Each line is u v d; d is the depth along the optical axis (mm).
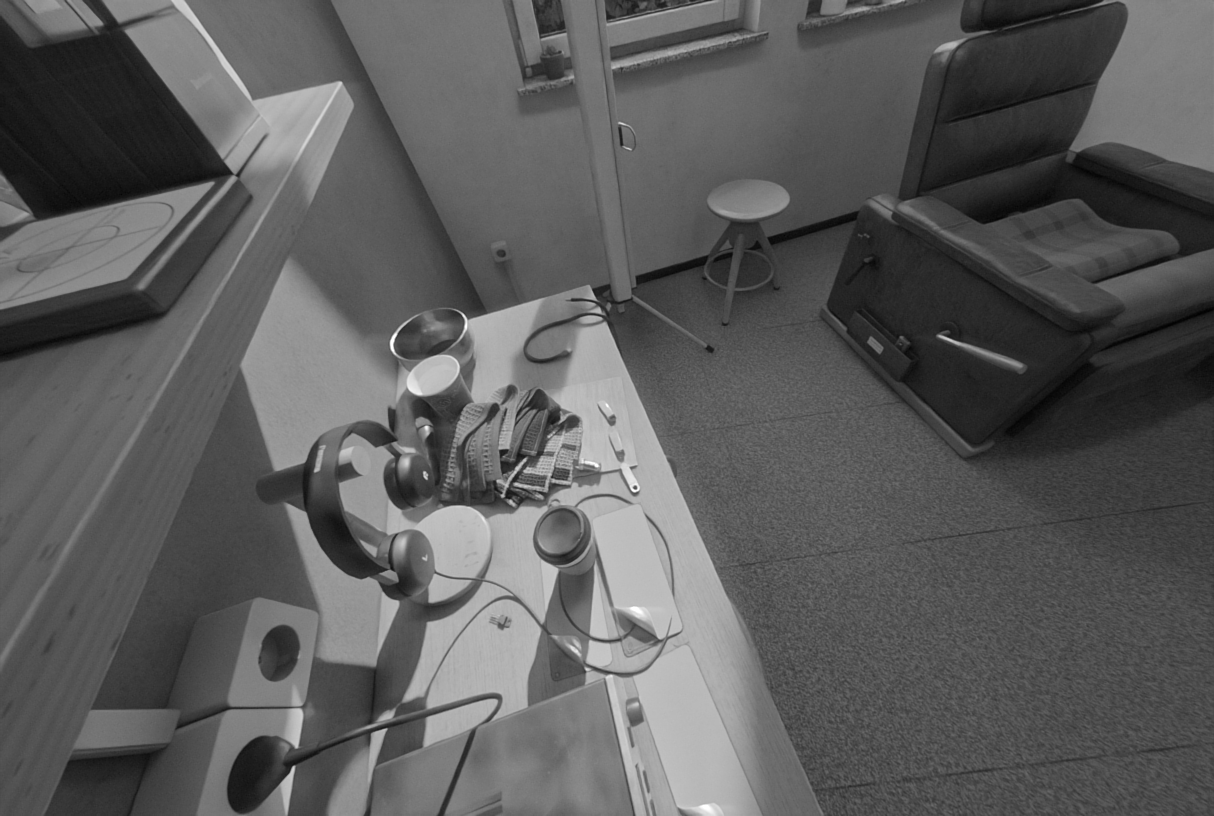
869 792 901
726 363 1738
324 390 539
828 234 2243
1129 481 1248
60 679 96
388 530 570
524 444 593
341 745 391
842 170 2036
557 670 443
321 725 376
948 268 1188
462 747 345
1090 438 1348
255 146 297
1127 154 1289
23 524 110
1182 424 1341
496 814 317
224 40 569
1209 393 1399
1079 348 953
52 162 233
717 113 1648
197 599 307
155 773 245
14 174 231
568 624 469
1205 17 1369
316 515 320
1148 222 1269
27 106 218
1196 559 1102
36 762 88
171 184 254
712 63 1511
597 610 475
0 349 161
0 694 86
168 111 235
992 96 1170
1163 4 1442
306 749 269
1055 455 1325
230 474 367
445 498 577
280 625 320
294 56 775
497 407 613
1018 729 936
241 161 273
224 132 266
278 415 446
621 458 594
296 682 317
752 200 1594
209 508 338
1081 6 1126
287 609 330
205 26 537
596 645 453
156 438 133
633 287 1537
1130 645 1006
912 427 1448
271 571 376
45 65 211
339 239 718
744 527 1295
